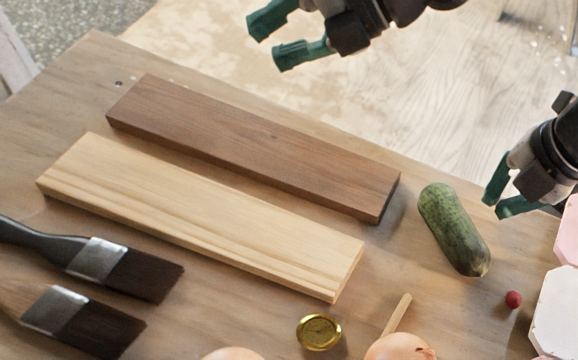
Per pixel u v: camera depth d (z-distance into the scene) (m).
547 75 2.184
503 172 0.580
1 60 1.196
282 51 0.568
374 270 0.658
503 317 0.679
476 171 1.851
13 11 1.625
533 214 0.767
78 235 0.578
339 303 0.626
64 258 0.549
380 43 1.999
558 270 0.690
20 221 0.568
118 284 0.551
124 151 0.615
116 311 0.539
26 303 0.521
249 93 0.723
